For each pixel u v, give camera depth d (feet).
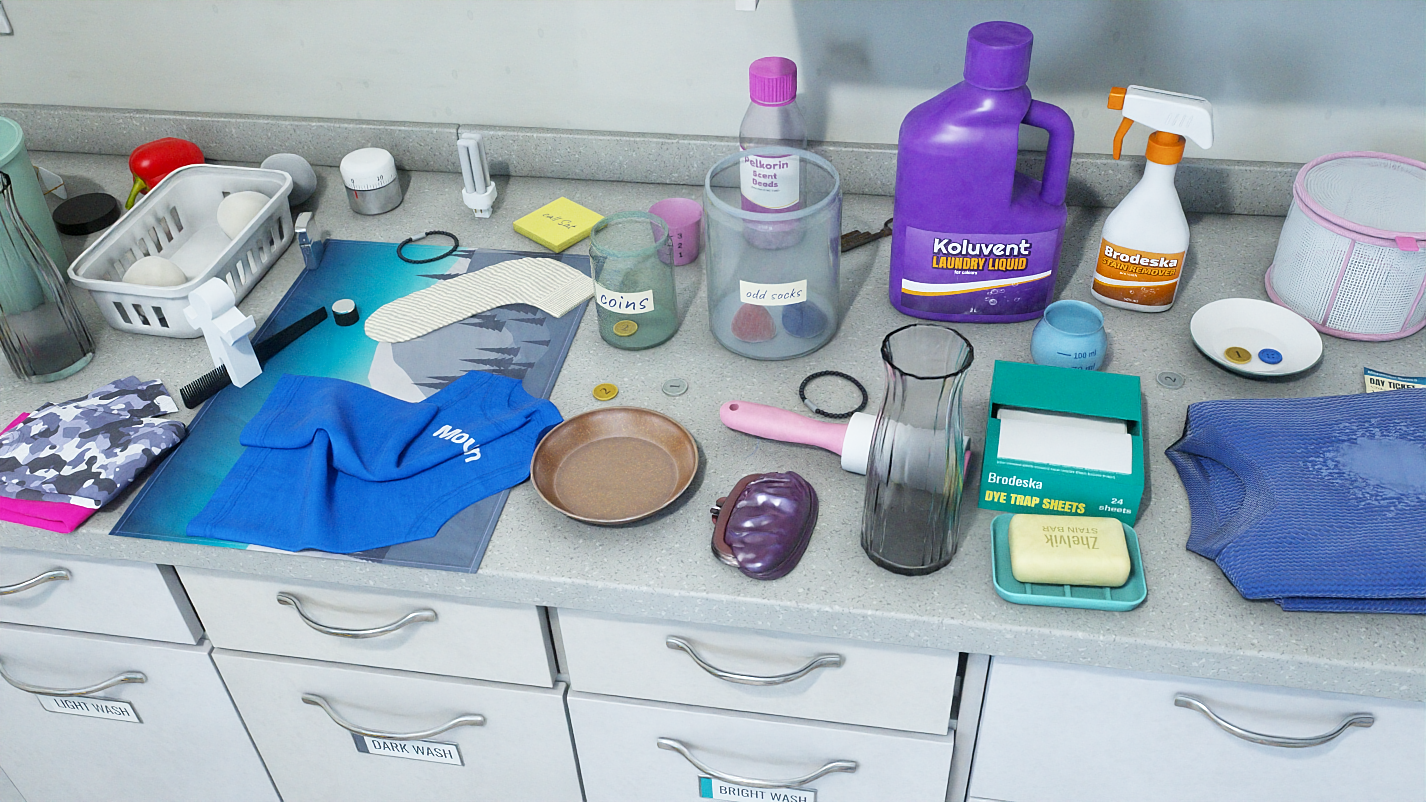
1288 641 3.031
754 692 3.587
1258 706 3.245
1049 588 3.174
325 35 4.735
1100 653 3.104
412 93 4.838
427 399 3.865
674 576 3.276
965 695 3.523
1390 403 3.453
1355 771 3.352
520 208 4.746
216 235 4.674
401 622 3.565
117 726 4.374
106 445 3.680
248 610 3.757
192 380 4.009
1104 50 4.252
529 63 4.664
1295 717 3.248
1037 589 3.174
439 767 4.177
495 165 4.913
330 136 4.957
